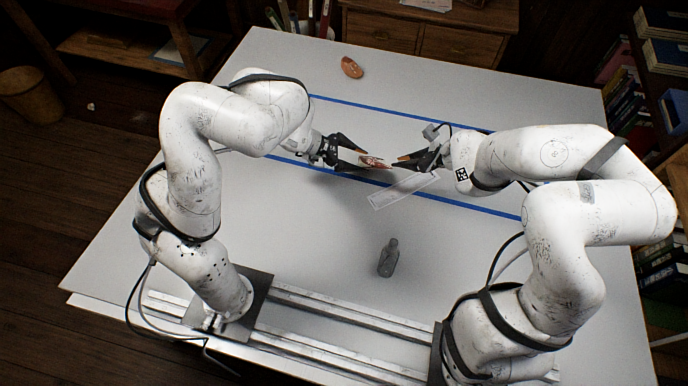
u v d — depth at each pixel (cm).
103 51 234.8
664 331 119.2
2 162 214.7
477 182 68.3
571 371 89.8
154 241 69.0
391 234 110.0
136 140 226.4
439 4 171.4
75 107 241.4
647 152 162.5
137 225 67.3
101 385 151.0
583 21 195.2
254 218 112.2
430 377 84.2
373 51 161.2
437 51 181.8
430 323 95.5
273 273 102.3
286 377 153.6
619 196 43.2
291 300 94.1
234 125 53.9
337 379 87.9
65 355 157.2
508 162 54.7
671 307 123.5
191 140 55.9
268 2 232.8
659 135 125.8
